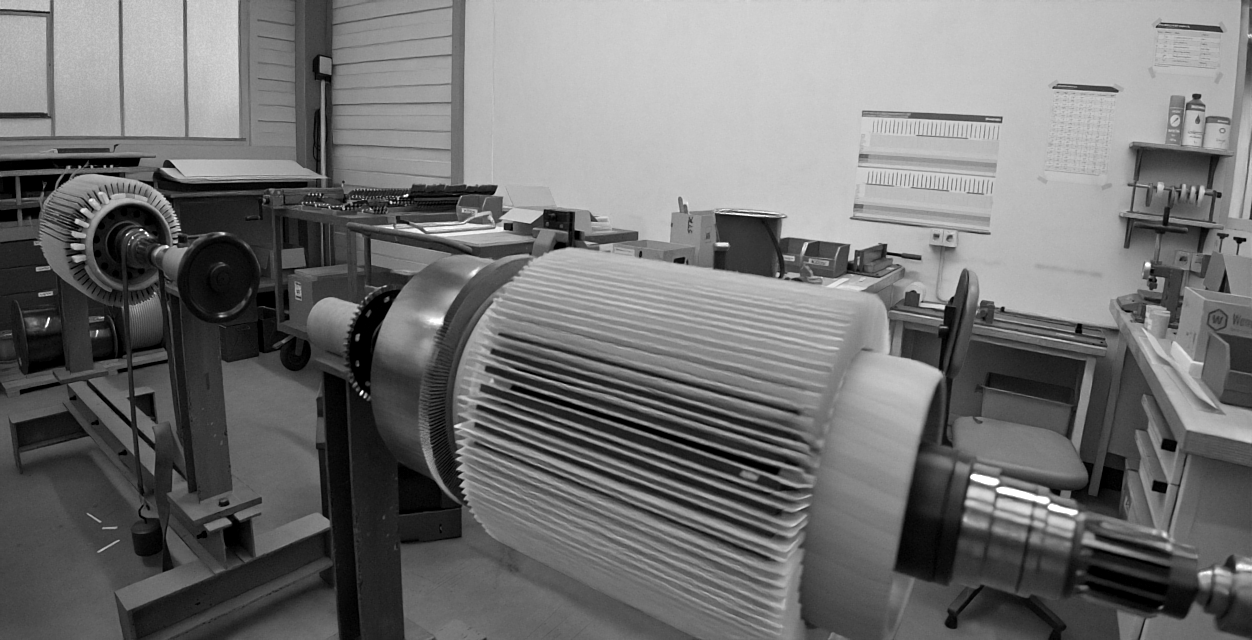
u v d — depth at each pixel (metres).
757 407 0.600
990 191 3.204
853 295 0.696
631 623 2.012
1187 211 2.739
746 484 0.631
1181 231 2.257
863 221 3.571
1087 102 2.911
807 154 3.692
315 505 2.531
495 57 4.869
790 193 3.775
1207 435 1.237
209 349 1.727
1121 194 2.885
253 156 5.654
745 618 0.608
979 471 0.635
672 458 0.625
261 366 4.053
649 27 4.133
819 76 3.597
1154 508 1.557
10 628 1.624
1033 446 2.081
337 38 5.906
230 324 4.064
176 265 1.646
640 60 4.199
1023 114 3.074
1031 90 3.039
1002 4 3.053
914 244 3.441
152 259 1.790
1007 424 2.273
